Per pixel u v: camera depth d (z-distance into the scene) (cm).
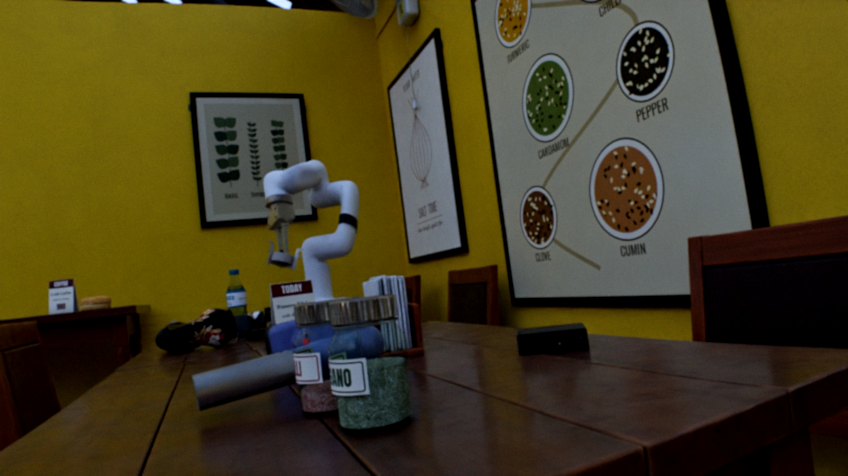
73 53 242.4
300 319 47.2
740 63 104.1
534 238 173.7
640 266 132.2
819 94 89.9
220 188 261.1
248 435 42.5
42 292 227.2
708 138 111.0
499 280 201.4
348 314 39.6
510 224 186.5
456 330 100.0
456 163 224.9
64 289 206.0
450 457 31.6
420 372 61.6
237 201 263.5
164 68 258.7
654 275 128.3
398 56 277.7
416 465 31.0
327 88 290.6
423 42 240.9
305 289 130.1
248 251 264.8
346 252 166.9
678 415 33.5
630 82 129.8
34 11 237.7
